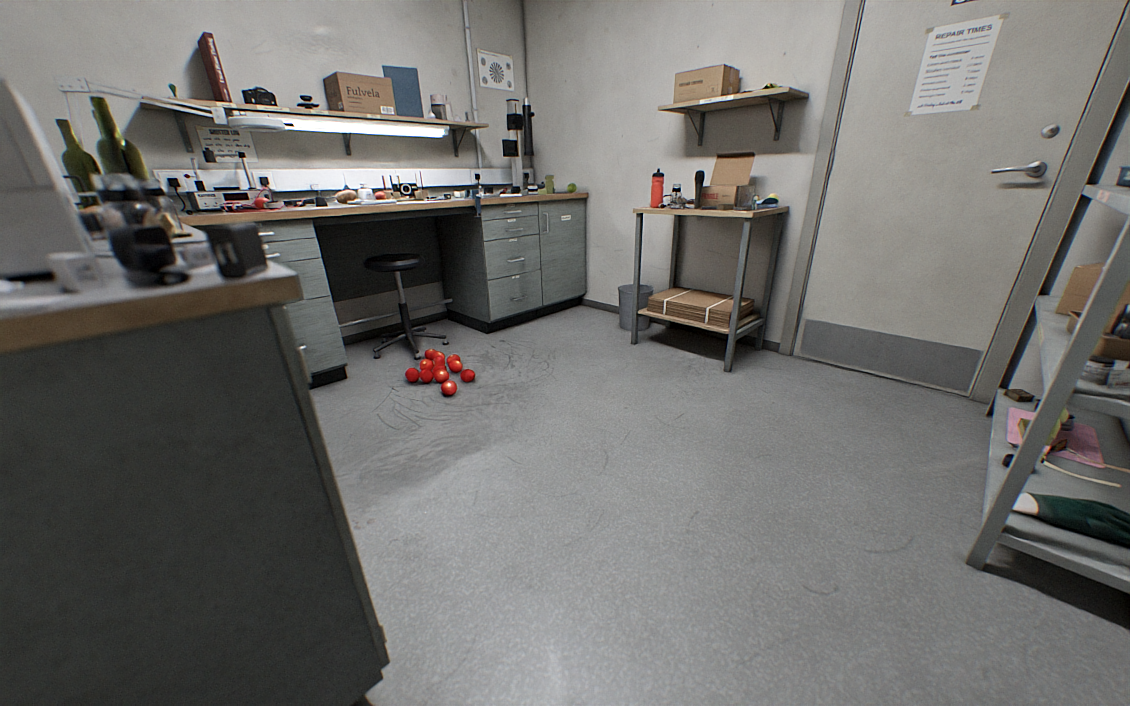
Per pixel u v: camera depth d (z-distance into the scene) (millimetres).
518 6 2954
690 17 2242
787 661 900
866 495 1354
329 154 2381
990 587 1048
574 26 2740
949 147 1713
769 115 2122
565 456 1580
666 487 1411
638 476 1466
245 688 617
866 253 2011
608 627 977
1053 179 1550
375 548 1203
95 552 460
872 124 1857
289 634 644
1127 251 783
